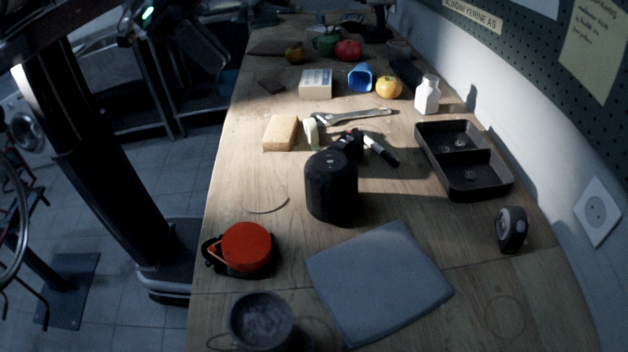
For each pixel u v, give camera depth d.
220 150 0.696
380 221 0.521
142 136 2.425
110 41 2.024
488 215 0.505
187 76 2.420
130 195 1.058
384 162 0.621
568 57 0.329
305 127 0.674
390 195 0.559
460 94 0.784
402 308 0.402
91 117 0.829
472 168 0.585
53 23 0.405
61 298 1.381
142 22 0.301
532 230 0.470
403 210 0.533
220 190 0.606
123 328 1.282
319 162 0.466
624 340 0.242
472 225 0.495
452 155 0.586
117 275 1.498
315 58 1.017
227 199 0.588
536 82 0.431
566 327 0.340
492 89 0.618
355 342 0.377
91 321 1.303
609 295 0.303
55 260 1.570
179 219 1.407
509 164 0.589
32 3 0.360
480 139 0.615
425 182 0.573
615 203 0.294
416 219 0.517
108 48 1.629
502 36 0.494
